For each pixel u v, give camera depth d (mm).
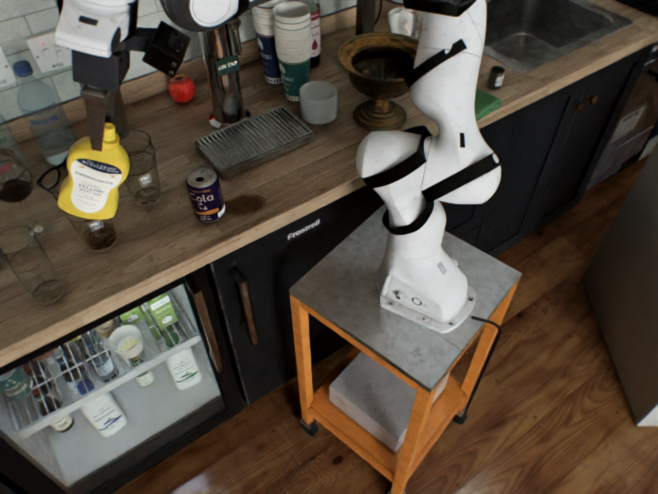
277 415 1813
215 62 1223
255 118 1355
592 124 1922
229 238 1112
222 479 1673
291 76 1382
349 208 1367
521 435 1762
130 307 1118
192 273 1167
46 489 1344
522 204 1996
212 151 1263
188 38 749
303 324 1279
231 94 1304
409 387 1533
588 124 1901
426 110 909
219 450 1734
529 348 1981
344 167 1262
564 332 2026
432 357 1075
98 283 1034
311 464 1703
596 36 1677
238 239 1125
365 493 1643
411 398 1510
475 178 890
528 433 1766
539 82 1506
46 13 1200
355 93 1472
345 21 1704
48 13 1203
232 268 1238
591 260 2107
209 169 1089
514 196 1906
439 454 1722
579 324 2050
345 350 1980
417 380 1043
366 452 1525
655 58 1931
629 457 1710
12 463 1203
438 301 1089
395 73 1357
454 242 1283
